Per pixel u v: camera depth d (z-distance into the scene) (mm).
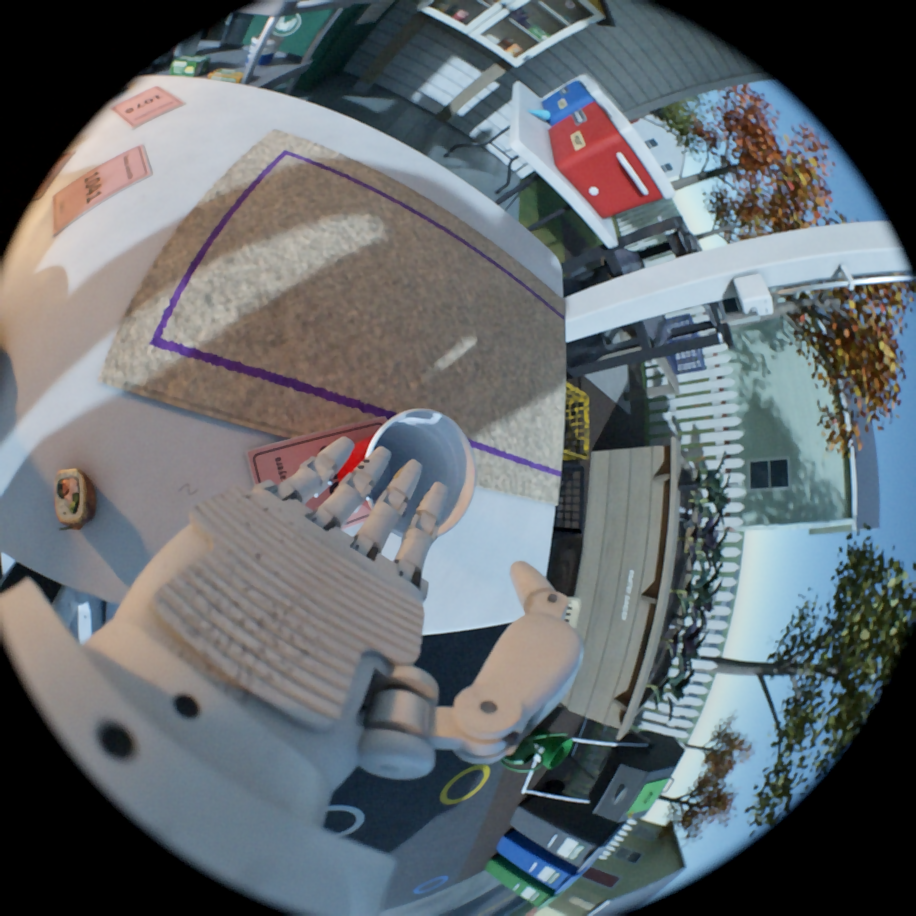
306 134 272
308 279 291
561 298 602
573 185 825
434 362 390
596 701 1467
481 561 419
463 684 1281
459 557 397
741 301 610
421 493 295
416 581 118
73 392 132
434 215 408
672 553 1435
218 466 236
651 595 1480
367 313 336
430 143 1408
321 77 816
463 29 545
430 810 1036
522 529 474
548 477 515
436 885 828
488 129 1564
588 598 1793
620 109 1073
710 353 2423
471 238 453
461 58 914
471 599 404
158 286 186
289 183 266
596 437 2145
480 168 1681
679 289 788
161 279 187
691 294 786
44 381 103
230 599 51
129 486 176
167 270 189
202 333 223
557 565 1763
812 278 419
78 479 128
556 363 559
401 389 358
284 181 261
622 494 1813
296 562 75
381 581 91
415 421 251
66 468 127
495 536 438
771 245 477
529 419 495
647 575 1540
